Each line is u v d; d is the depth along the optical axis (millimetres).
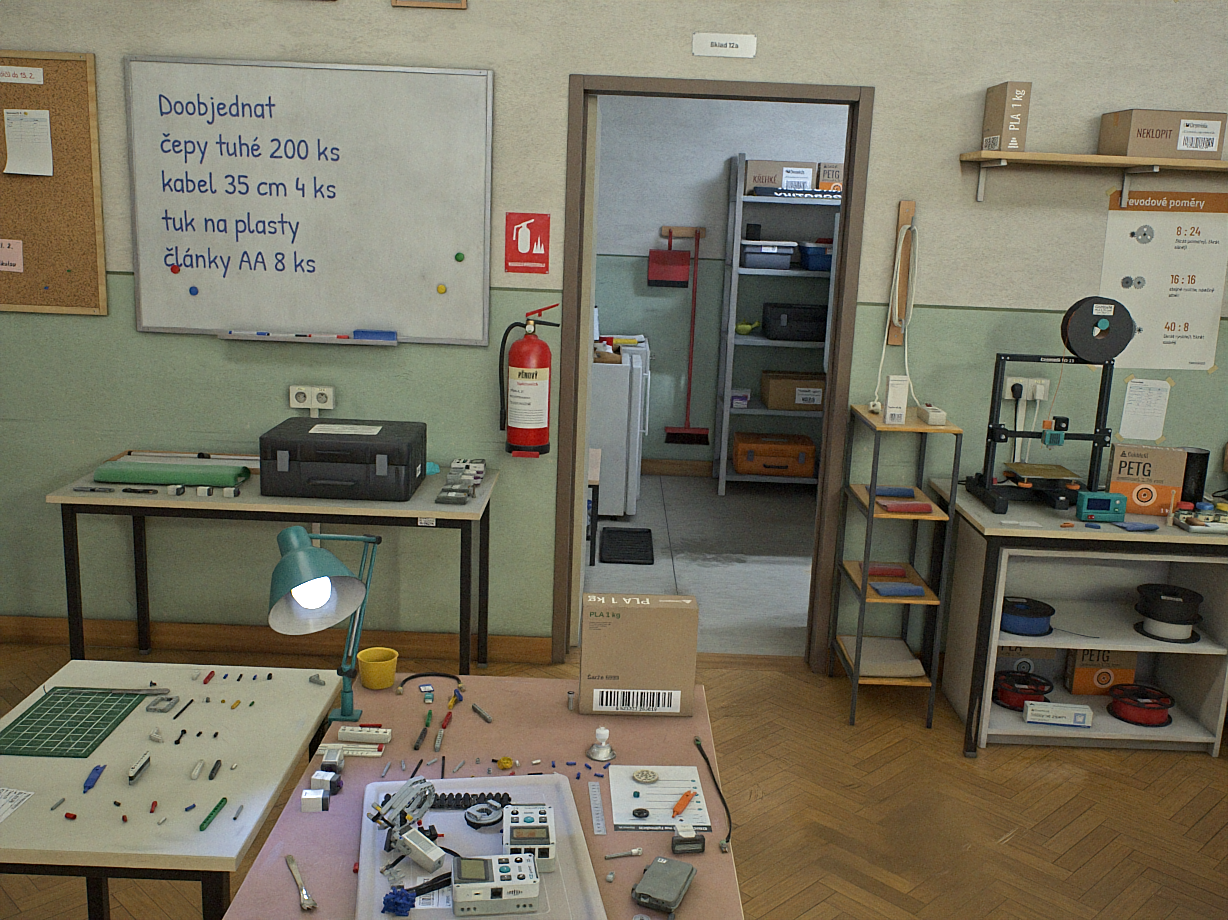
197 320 3992
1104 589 4080
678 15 3789
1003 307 3987
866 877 2964
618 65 3823
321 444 3556
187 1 3785
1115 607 4015
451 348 4024
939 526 4069
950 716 3946
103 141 3880
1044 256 3949
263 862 1634
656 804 1836
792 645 4535
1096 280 3966
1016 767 3597
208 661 4148
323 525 4161
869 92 3830
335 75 3819
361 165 3880
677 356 7188
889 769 3549
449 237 3929
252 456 4059
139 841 1673
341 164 3880
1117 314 3565
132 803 1775
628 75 3829
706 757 1995
